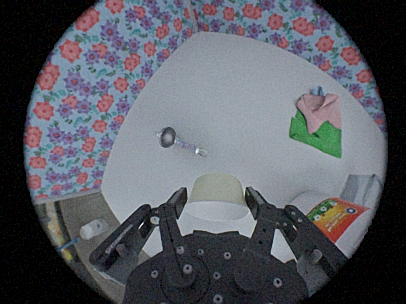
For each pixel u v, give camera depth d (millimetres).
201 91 321
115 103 327
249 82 285
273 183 237
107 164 415
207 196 86
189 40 387
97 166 368
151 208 69
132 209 340
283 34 205
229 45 323
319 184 196
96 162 356
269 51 278
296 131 231
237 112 284
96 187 395
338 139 179
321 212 110
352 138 164
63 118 157
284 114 249
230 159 274
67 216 379
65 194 212
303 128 225
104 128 334
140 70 334
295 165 226
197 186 107
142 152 352
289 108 246
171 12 221
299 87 240
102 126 321
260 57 285
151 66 364
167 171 316
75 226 384
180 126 323
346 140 174
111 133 379
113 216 789
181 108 331
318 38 127
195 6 233
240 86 291
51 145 137
